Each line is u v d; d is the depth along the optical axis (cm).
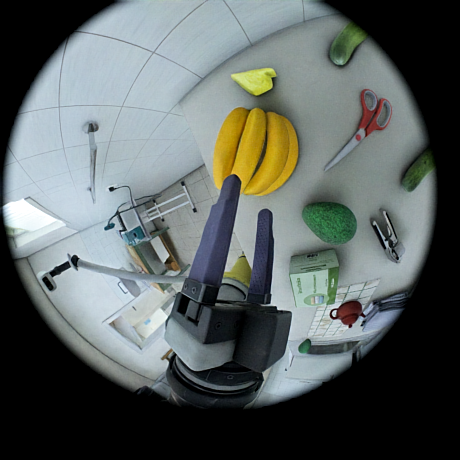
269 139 16.8
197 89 25.9
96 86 11.3
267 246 11.8
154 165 71.5
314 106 15.8
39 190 16.4
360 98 9.9
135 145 40.0
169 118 35.7
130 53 9.7
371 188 13.6
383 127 8.6
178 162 90.4
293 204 23.3
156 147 51.0
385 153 10.2
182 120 40.5
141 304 253.7
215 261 6.8
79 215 68.6
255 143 15.9
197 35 11.5
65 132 13.7
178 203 184.3
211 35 12.2
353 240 17.3
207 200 153.5
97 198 64.6
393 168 9.6
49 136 10.3
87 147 23.6
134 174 67.2
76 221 76.2
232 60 19.3
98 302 104.2
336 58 8.1
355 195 15.9
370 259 14.7
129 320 198.2
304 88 15.4
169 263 210.9
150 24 6.3
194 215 173.6
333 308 21.4
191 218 178.9
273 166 16.9
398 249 8.1
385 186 11.5
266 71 15.4
